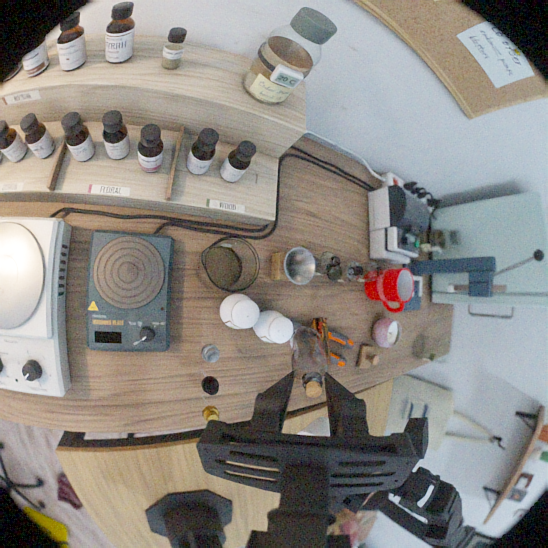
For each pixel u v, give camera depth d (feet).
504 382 1.997
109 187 0.802
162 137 0.900
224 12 0.547
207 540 0.894
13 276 0.564
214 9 0.522
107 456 0.921
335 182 1.625
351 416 0.487
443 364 2.898
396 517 1.061
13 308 0.562
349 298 1.682
